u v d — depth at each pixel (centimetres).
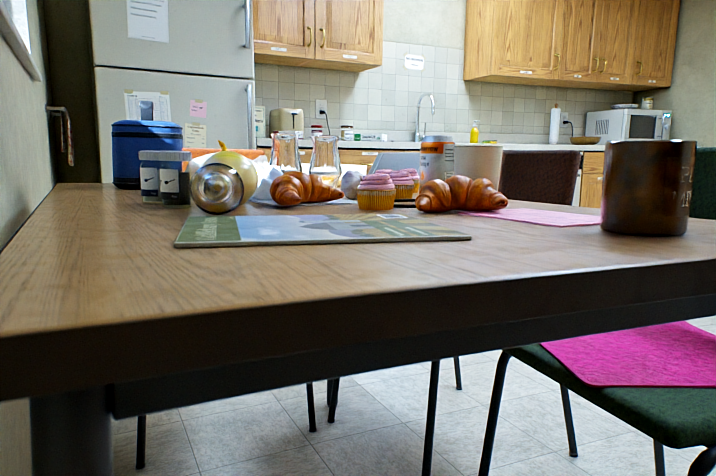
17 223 115.3
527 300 37.8
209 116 269.2
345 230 55.8
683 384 88.6
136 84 253.9
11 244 48.2
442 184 79.5
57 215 70.7
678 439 75.8
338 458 150.9
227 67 270.1
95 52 245.7
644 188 56.4
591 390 89.0
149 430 166.2
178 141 126.2
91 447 30.1
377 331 32.9
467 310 35.7
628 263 42.5
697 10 445.6
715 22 434.1
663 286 43.5
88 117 312.5
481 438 162.8
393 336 33.4
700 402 83.4
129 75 252.3
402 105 396.1
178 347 27.9
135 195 106.6
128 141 121.8
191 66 263.0
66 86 306.4
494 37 384.0
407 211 81.6
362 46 342.7
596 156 399.9
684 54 455.2
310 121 367.5
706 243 53.1
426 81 402.2
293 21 322.0
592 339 108.9
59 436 29.3
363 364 37.7
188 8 259.6
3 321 26.5
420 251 46.6
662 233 56.6
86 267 38.8
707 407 81.8
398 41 389.4
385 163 293.4
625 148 57.2
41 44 247.8
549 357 100.0
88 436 30.0
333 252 45.6
